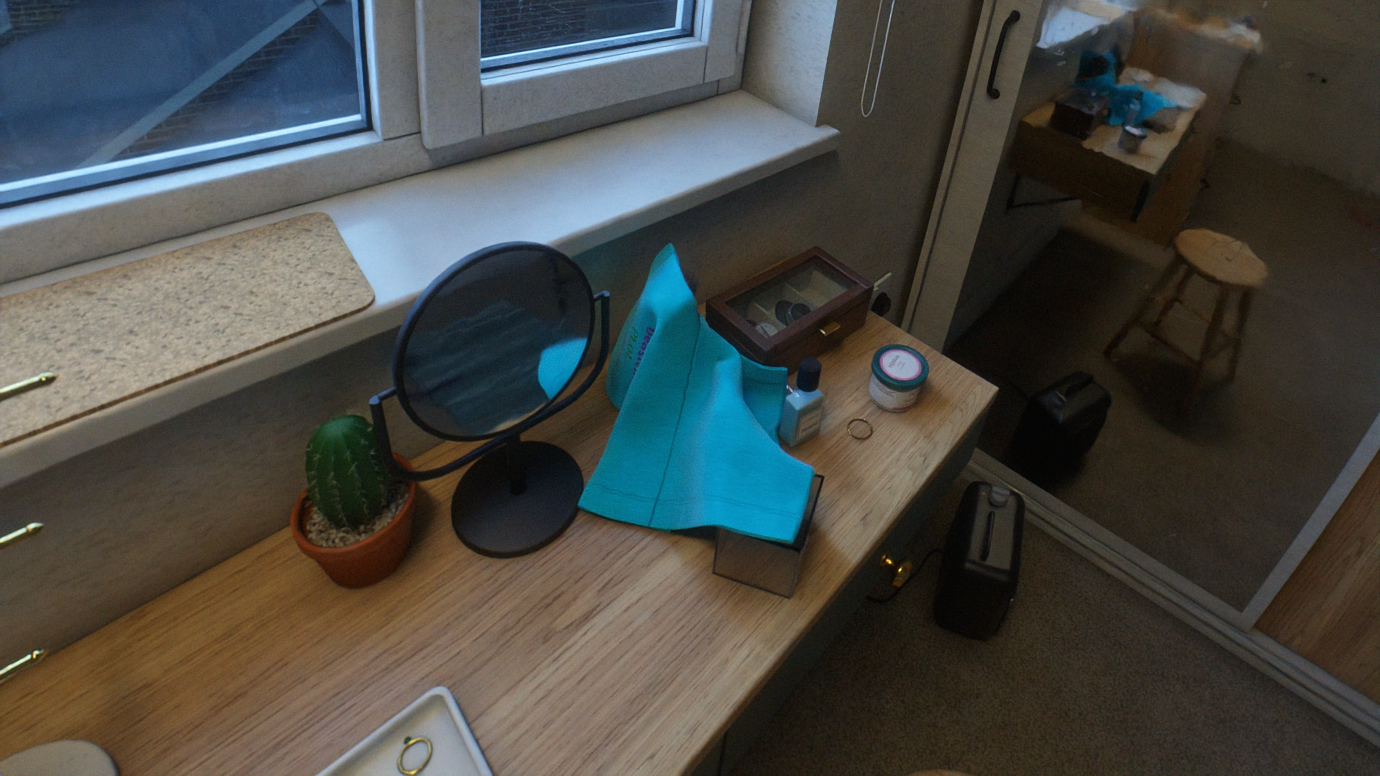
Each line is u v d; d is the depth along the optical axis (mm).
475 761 347
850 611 610
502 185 651
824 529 578
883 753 903
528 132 730
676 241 778
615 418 649
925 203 1390
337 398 473
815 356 797
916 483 647
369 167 585
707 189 751
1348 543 996
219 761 321
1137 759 936
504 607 450
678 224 772
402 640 410
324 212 540
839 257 1147
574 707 400
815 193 1010
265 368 396
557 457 579
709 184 752
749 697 436
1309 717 1019
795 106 966
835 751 895
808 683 985
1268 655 1063
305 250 486
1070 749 942
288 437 446
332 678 377
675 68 868
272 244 481
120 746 313
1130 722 990
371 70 574
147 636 365
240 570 419
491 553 481
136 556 373
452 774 345
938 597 1100
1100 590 1226
